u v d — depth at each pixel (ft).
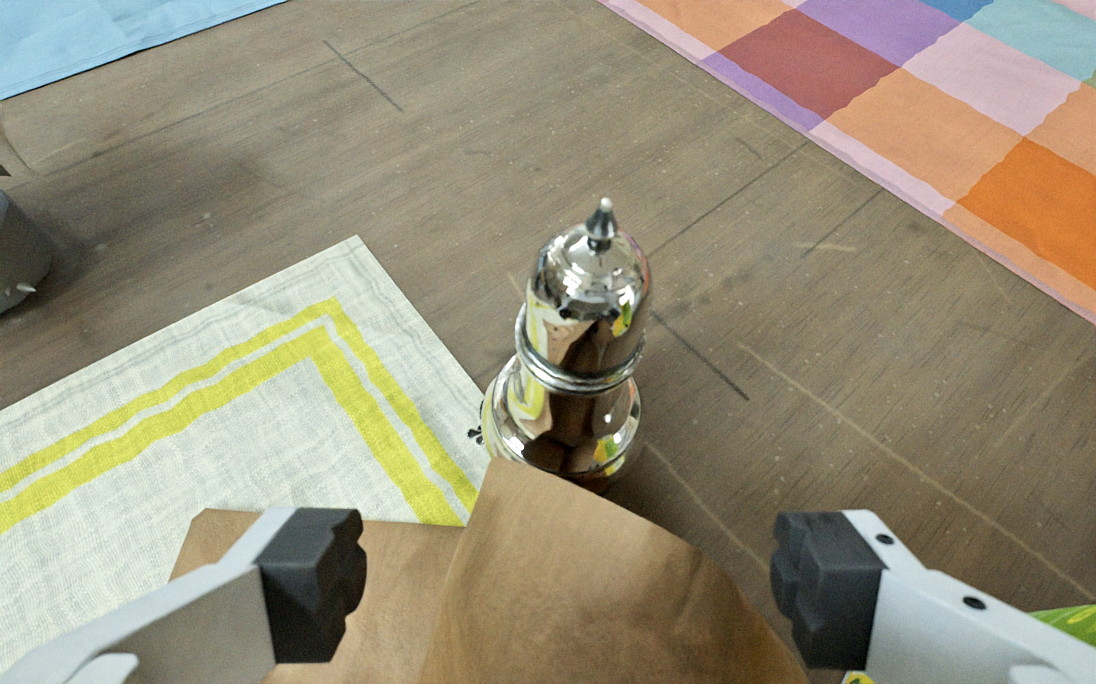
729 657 0.310
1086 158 0.932
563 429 0.467
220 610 0.247
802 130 0.934
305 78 0.947
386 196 0.818
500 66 0.990
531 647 0.288
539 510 0.339
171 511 0.574
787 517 0.298
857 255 0.803
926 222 0.843
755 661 0.342
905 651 0.250
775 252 0.798
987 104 0.996
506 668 0.292
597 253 0.334
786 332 0.729
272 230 0.775
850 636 0.266
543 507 0.338
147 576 0.542
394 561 0.543
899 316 0.751
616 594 0.285
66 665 0.201
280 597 0.267
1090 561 0.597
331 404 0.643
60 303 0.699
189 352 0.668
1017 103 1.001
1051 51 1.093
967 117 0.974
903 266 0.796
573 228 0.351
